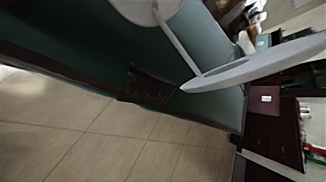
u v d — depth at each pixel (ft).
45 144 1.882
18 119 1.737
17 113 1.737
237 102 1.527
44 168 1.846
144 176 2.877
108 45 0.569
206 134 4.736
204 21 1.206
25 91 1.810
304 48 0.216
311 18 7.870
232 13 1.803
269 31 10.444
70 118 2.113
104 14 0.573
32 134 1.807
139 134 2.916
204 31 1.183
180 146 3.753
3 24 0.367
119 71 0.588
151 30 0.749
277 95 2.339
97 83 0.523
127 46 0.632
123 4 0.479
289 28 8.831
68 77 0.462
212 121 1.094
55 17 0.454
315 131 4.502
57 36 0.450
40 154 1.836
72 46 0.476
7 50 0.372
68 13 0.482
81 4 0.515
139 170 2.814
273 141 4.456
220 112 1.206
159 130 3.309
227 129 1.268
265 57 0.311
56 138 1.970
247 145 5.065
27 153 1.755
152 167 3.042
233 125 1.356
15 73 1.767
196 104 0.961
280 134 4.425
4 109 1.667
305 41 0.273
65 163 2.006
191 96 0.933
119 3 0.466
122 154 2.609
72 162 2.064
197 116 0.958
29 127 1.796
